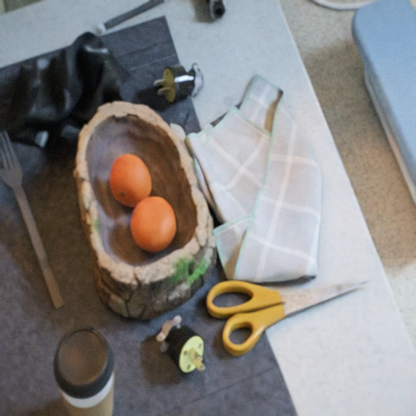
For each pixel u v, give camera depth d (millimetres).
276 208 1319
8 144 1339
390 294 1273
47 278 1276
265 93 1414
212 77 1439
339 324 1255
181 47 1466
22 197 1309
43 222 1330
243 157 1364
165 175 1314
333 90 1555
